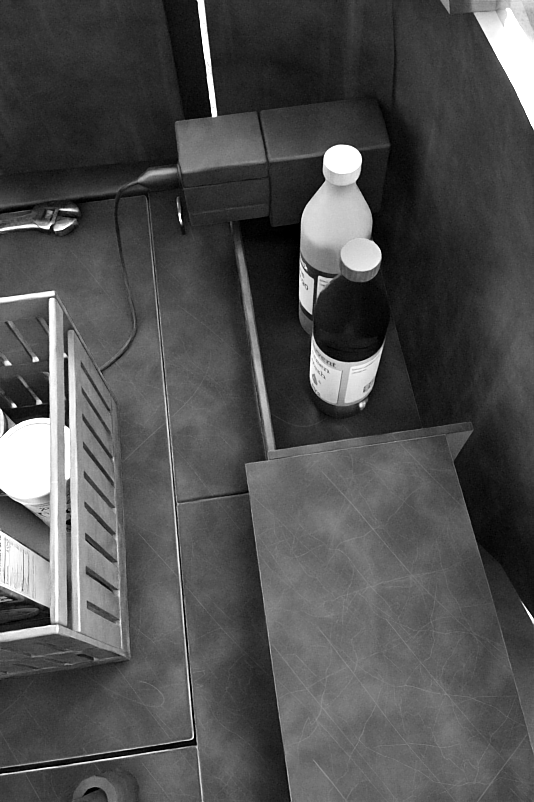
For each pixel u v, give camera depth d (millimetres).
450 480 674
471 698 588
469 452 834
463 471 864
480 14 525
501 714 582
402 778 563
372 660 604
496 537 784
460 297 778
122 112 852
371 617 619
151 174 773
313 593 630
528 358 616
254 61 810
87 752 662
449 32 590
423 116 728
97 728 671
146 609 719
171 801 642
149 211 973
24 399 771
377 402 817
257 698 680
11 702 682
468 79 597
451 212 747
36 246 930
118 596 689
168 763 656
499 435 729
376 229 959
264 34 771
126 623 702
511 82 493
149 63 785
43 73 781
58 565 503
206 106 906
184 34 797
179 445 799
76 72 785
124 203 959
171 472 791
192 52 822
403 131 777
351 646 609
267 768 652
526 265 573
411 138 771
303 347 852
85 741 666
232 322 871
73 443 604
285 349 852
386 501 666
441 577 633
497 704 586
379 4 669
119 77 799
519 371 643
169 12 767
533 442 639
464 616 618
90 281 903
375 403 816
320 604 625
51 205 941
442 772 564
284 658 606
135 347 858
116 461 764
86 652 594
